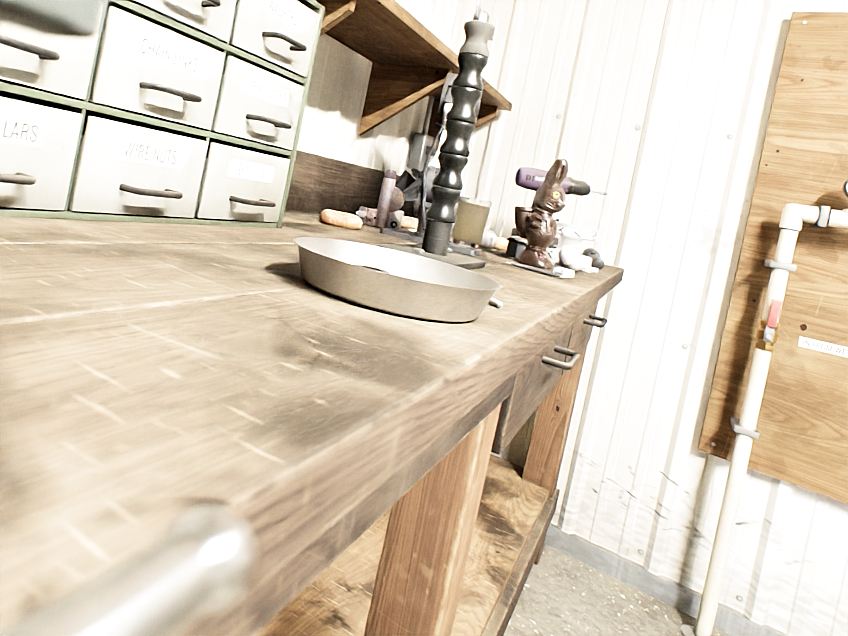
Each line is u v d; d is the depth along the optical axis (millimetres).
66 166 614
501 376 479
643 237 1784
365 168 1669
